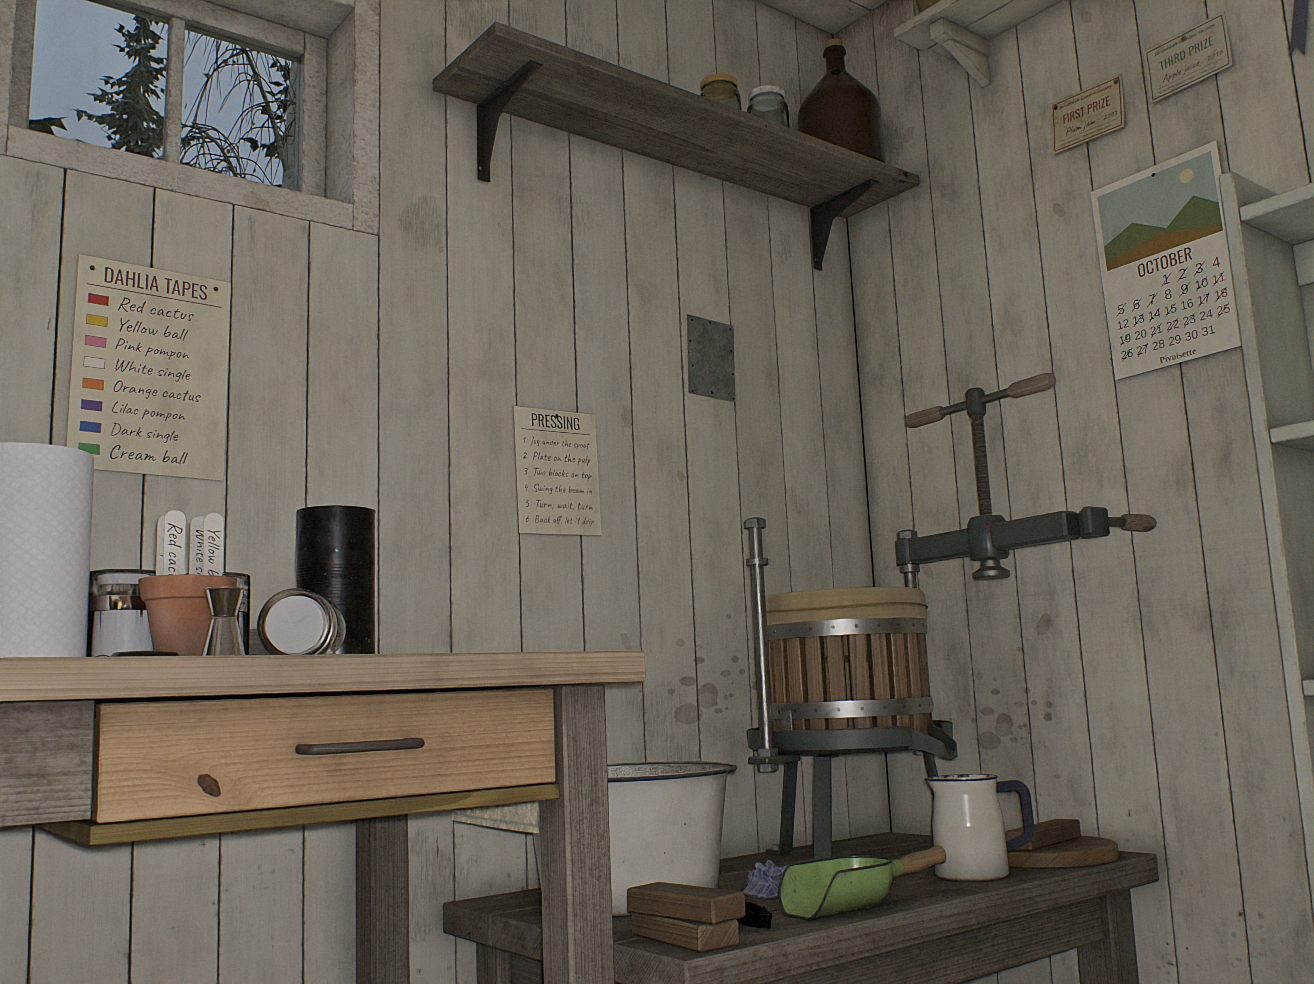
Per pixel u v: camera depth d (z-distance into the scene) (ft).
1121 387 6.803
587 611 6.670
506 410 6.548
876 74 8.531
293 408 5.778
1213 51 6.476
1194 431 6.433
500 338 6.600
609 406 7.005
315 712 3.668
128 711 3.330
